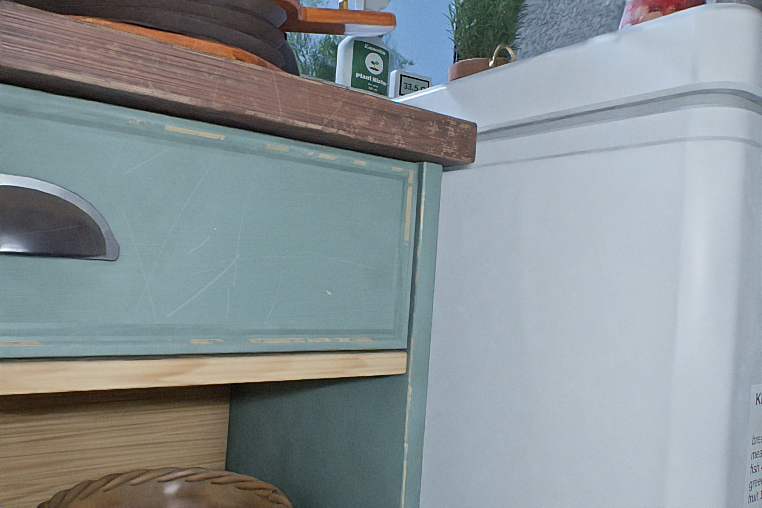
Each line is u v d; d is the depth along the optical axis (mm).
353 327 420
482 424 500
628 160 408
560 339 443
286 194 388
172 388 677
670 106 397
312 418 558
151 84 316
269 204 382
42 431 604
